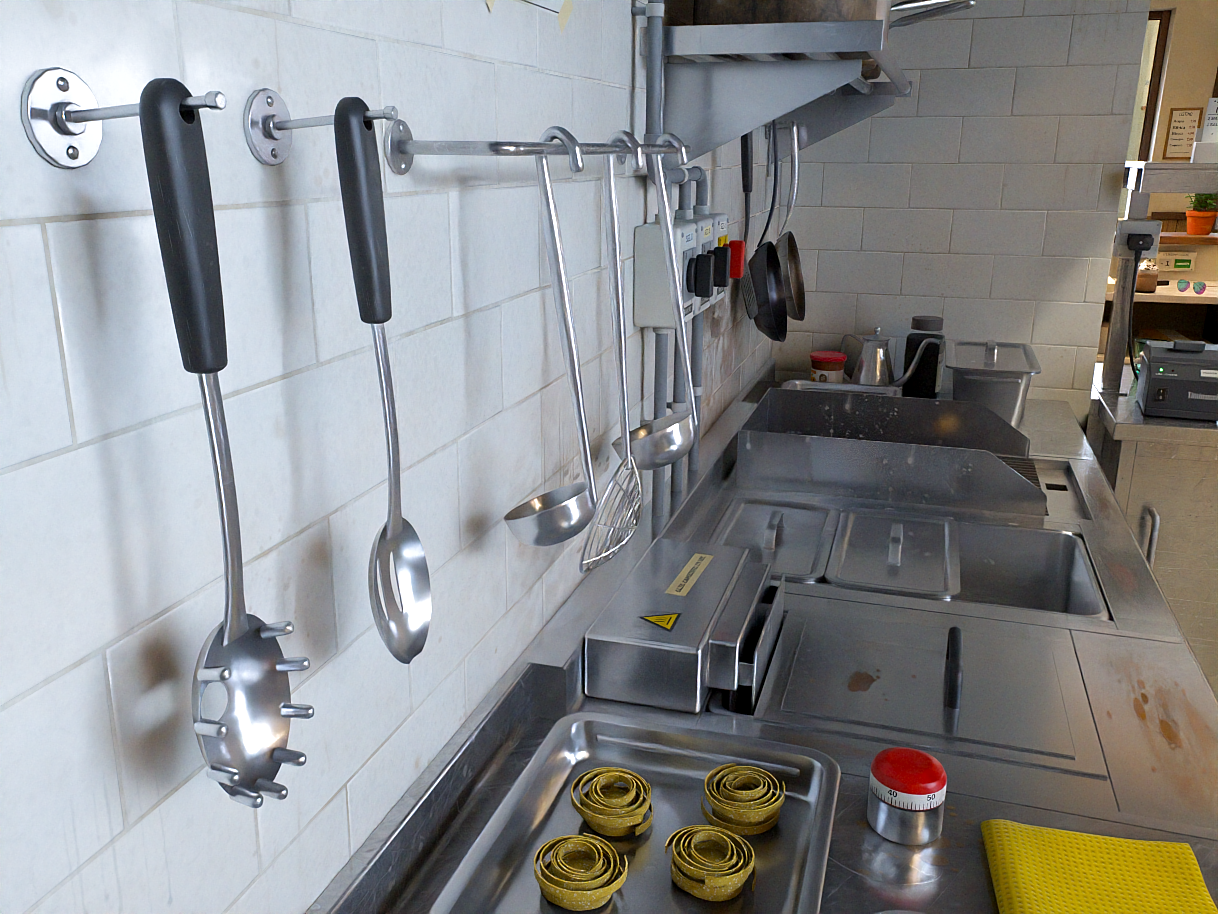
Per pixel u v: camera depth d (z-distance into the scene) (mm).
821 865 802
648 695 1095
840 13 1306
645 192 1390
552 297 1083
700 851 847
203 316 462
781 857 871
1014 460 2002
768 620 1167
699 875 807
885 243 2530
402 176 759
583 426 869
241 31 576
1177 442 2248
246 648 540
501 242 943
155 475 541
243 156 586
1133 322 4713
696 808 933
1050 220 2415
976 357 2191
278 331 631
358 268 596
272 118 595
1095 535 1606
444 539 882
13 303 450
